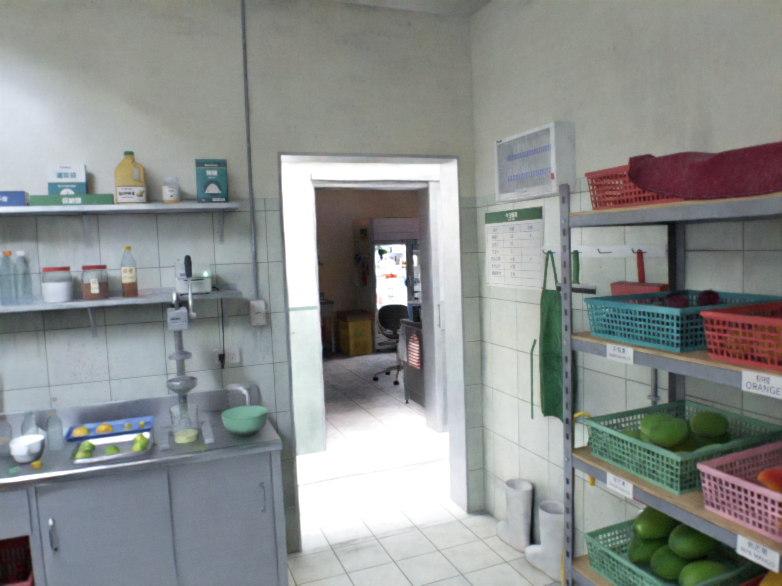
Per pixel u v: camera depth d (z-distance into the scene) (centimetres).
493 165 306.7
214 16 269.7
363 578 270.6
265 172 282.3
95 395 258.7
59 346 252.3
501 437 315.6
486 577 267.0
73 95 249.4
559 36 249.5
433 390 481.5
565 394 181.8
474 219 326.2
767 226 167.2
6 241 242.7
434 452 435.8
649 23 202.8
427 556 288.1
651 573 175.1
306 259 434.2
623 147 219.4
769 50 162.2
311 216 434.1
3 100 239.4
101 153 254.9
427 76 311.5
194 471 222.9
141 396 266.0
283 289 288.4
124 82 256.9
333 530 319.3
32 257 246.8
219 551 227.7
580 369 251.2
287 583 236.3
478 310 329.9
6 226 242.4
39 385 250.0
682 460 144.6
